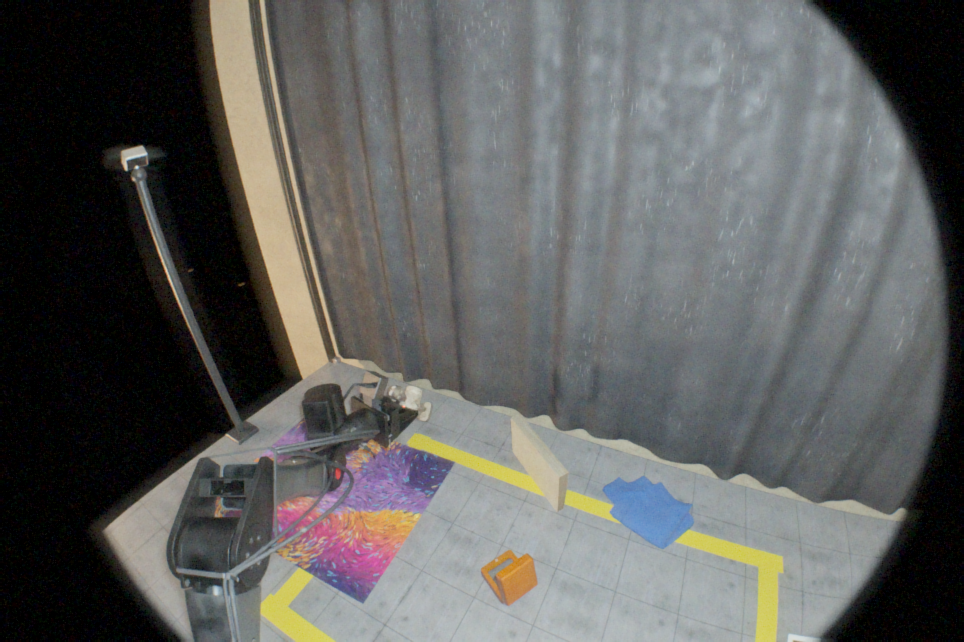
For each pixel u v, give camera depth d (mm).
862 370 575
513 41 598
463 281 849
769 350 625
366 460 848
